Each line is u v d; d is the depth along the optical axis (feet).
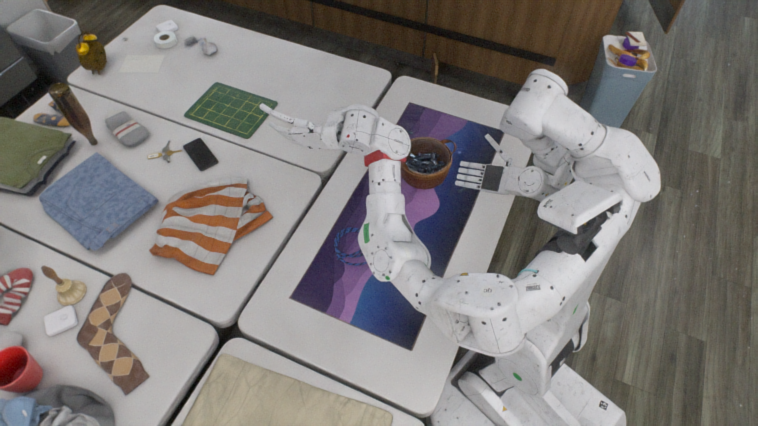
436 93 6.630
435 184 5.551
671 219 8.847
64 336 4.665
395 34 10.815
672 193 9.186
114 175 5.683
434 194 5.642
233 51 7.141
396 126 3.913
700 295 7.987
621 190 3.552
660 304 7.895
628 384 7.168
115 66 6.944
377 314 4.795
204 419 4.218
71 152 6.008
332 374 4.485
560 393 5.880
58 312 4.750
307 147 4.218
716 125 10.211
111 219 5.306
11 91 9.483
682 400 7.039
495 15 9.518
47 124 6.208
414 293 3.515
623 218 3.493
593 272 3.408
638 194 3.506
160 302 4.869
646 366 7.320
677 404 7.008
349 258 5.154
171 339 4.650
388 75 6.841
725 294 7.998
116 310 4.787
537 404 5.816
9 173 5.570
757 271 8.242
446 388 5.912
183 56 7.074
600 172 3.637
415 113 6.405
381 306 4.844
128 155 5.982
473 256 5.175
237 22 12.253
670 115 10.379
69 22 10.221
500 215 5.478
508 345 3.195
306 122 3.895
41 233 5.332
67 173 5.665
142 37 7.329
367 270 5.072
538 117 3.459
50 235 5.317
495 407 5.454
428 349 4.598
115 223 5.262
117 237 5.304
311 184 5.727
